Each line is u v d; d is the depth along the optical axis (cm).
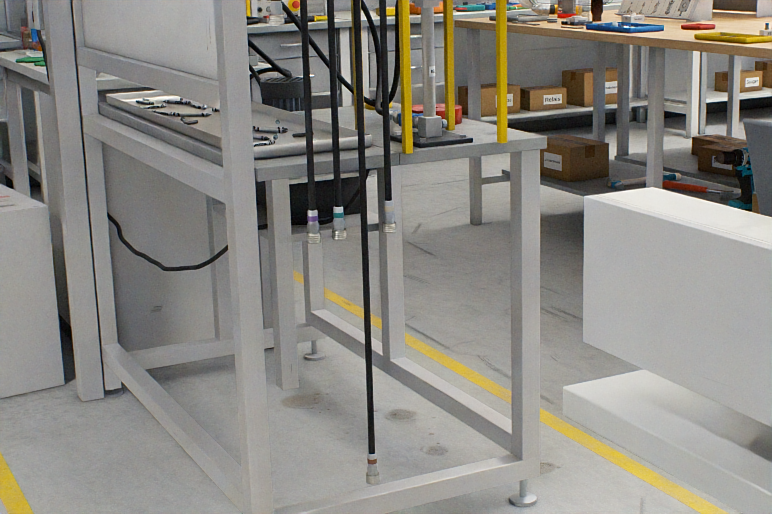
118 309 368.8
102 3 306.7
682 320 100.3
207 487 291.3
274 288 317.0
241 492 252.3
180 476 297.7
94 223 339.6
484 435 288.4
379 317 417.3
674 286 100.6
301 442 315.8
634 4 506.9
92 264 341.7
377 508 260.6
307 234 236.1
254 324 240.0
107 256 343.0
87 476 299.1
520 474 275.1
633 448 108.3
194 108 316.9
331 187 330.1
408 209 580.0
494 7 686.4
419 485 264.0
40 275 352.1
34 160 632.7
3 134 652.2
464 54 761.5
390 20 643.9
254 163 238.1
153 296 372.8
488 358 373.9
